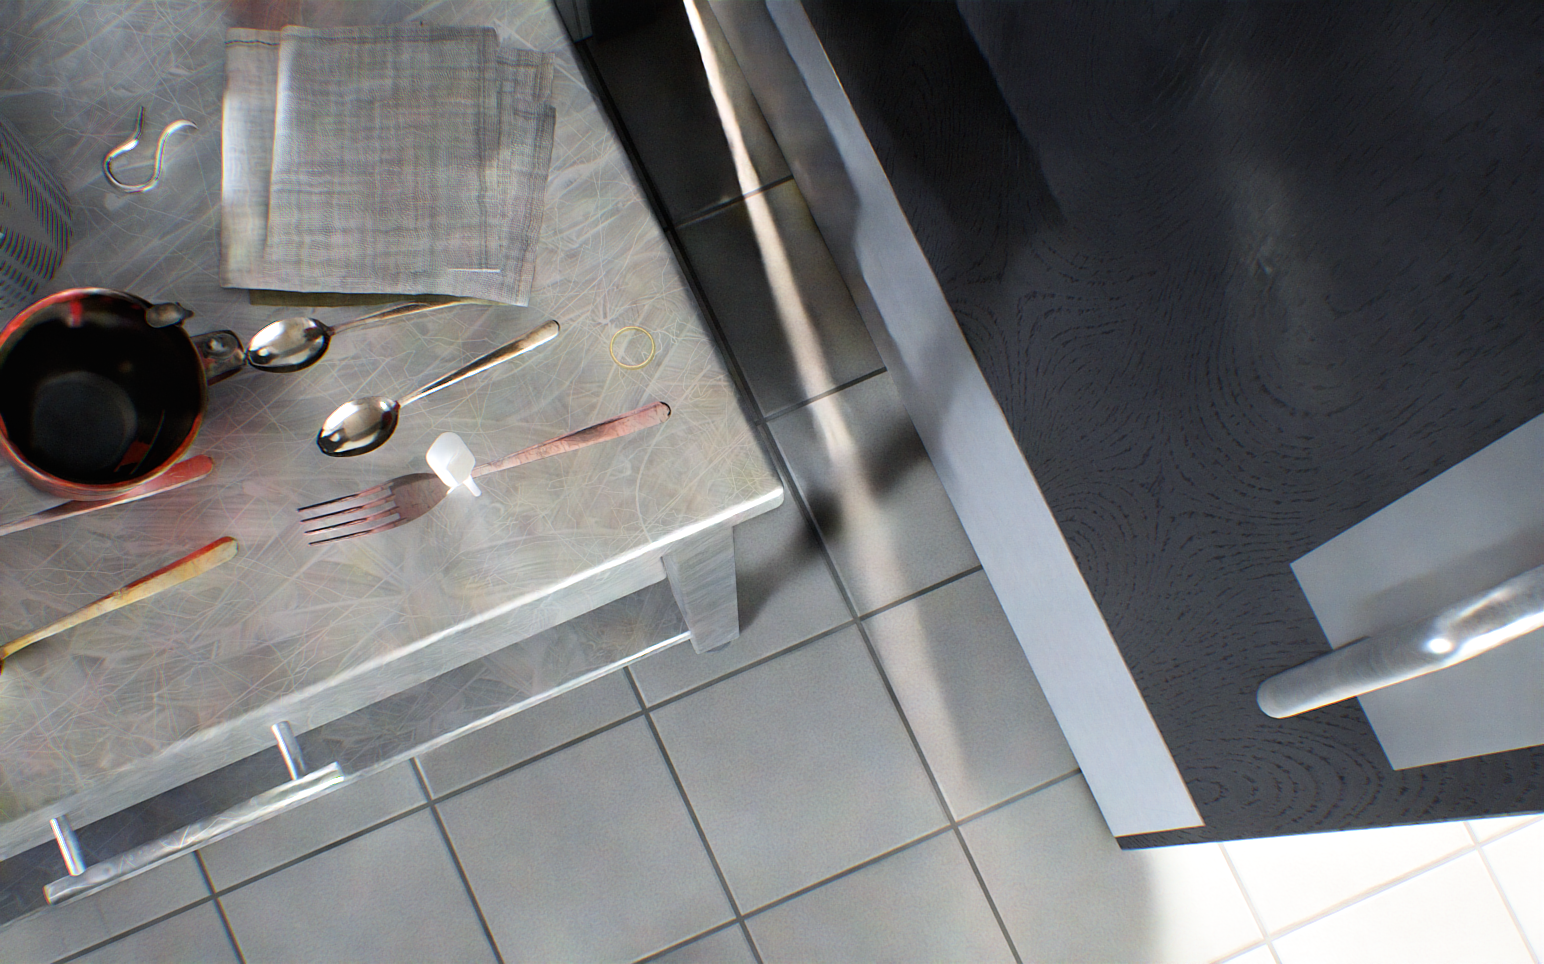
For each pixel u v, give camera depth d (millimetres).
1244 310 997
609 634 1813
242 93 1170
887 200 1677
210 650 1139
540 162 1179
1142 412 1243
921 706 2003
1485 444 804
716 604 1683
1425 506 884
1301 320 932
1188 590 1321
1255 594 1184
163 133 1179
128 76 1190
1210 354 1074
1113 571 1496
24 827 1228
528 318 1168
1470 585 874
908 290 1757
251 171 1165
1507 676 879
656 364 1164
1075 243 1222
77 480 1071
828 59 1663
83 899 1976
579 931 1971
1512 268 720
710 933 1971
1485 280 744
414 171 1167
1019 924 1971
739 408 1160
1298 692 942
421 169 1168
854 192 1795
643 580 1308
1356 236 834
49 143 1184
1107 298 1209
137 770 1137
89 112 1187
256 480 1154
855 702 2004
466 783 1993
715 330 2060
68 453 1139
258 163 1167
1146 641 1493
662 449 1156
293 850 1983
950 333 1669
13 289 1146
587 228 1176
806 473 2038
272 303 1167
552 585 1145
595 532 1149
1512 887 1976
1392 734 1055
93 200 1179
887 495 2035
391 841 1984
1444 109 717
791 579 2022
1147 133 1019
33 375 1134
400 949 1969
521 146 1179
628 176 1180
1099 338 1262
